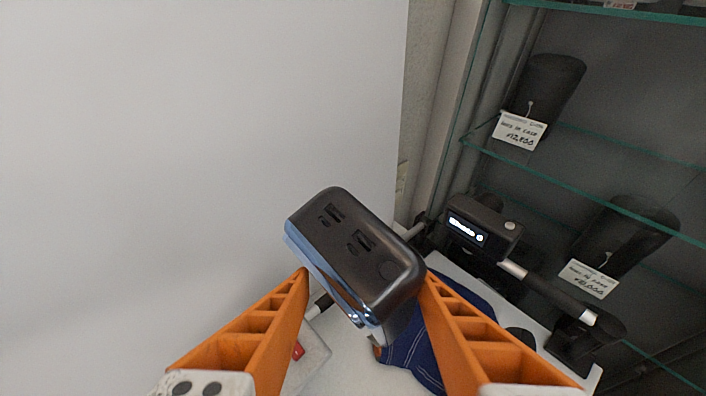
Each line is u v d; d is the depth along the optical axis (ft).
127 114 0.744
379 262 0.421
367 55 1.185
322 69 1.072
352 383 1.401
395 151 1.641
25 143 0.646
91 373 1.011
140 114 0.763
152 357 1.158
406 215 2.528
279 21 0.891
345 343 1.540
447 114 1.801
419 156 2.105
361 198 1.630
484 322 0.318
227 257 1.180
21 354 0.836
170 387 0.231
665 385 2.129
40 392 0.923
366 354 1.498
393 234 0.447
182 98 0.811
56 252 0.779
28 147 0.652
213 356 0.292
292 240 0.475
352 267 0.424
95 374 1.024
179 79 0.785
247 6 0.814
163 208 0.916
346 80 1.171
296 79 1.020
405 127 1.774
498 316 1.638
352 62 1.150
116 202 0.820
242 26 0.829
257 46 0.881
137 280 0.968
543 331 1.573
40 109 0.637
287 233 0.481
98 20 0.634
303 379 1.114
